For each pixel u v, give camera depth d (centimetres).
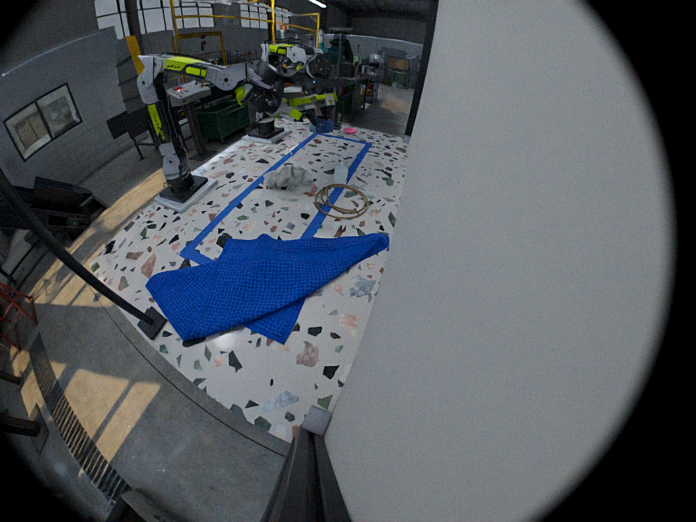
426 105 49.7
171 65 33.4
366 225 57.1
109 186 229.7
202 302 40.2
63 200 138.0
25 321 80.2
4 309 75.6
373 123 359.8
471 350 5.9
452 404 5.2
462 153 13.7
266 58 61.2
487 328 5.6
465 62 14.2
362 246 49.6
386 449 7.2
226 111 259.2
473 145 11.5
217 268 46.0
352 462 9.5
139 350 95.6
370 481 6.1
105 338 95.6
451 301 9.4
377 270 47.2
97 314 106.0
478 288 7.2
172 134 50.5
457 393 5.3
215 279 44.0
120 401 71.1
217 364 32.7
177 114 221.1
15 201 8.7
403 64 781.2
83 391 66.3
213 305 39.8
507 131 6.9
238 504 45.5
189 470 54.5
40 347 73.0
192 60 36.3
